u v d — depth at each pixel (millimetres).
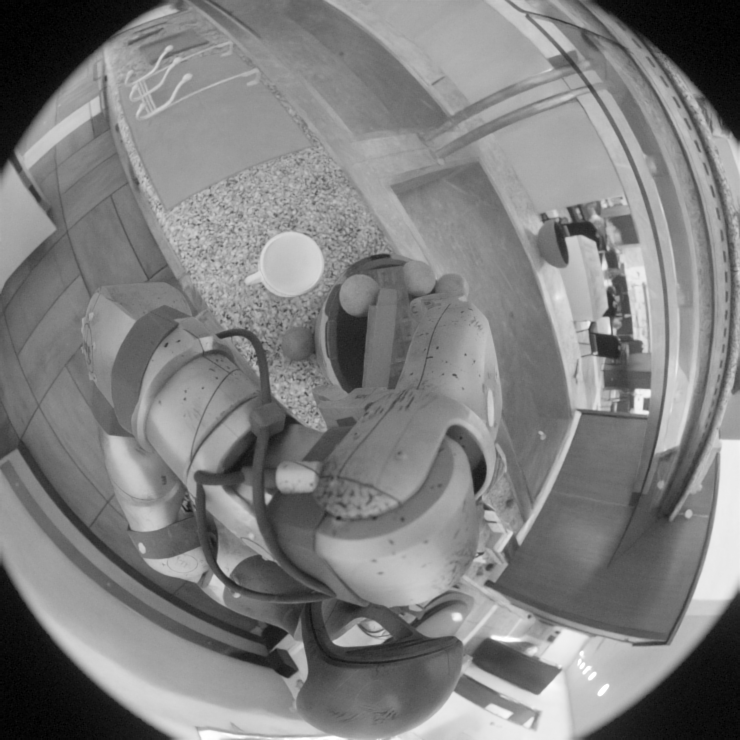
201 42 190
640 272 6558
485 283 1064
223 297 381
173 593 867
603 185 740
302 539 64
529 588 744
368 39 498
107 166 618
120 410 82
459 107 750
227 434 87
